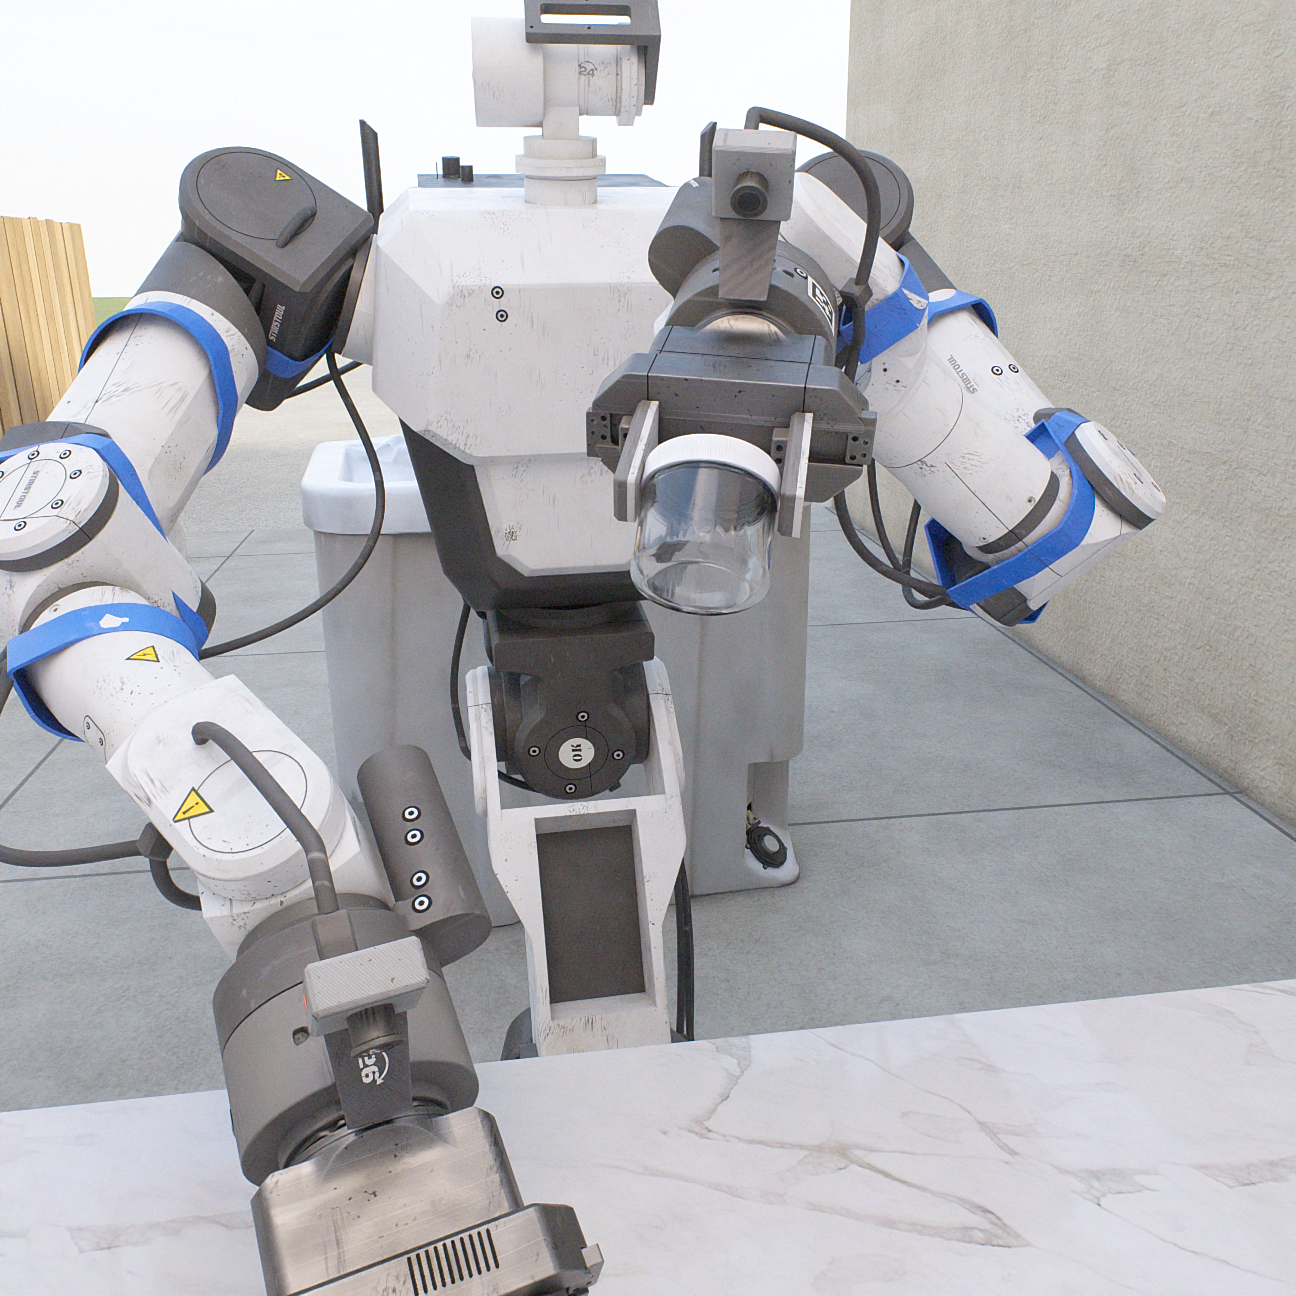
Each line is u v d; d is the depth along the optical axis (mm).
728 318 528
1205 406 2859
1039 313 3701
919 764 2974
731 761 2261
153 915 2327
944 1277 501
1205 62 2788
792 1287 497
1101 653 3424
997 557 712
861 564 4966
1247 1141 576
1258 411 2660
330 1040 374
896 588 4591
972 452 668
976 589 722
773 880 2390
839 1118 595
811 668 3695
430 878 467
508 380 764
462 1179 389
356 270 783
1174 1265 505
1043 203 3636
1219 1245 515
